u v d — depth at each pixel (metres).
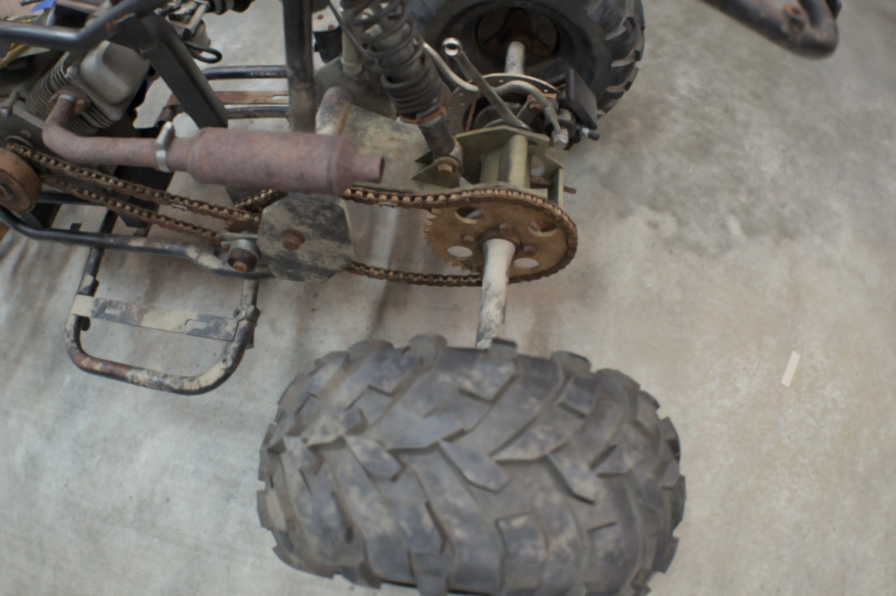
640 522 0.371
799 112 1.012
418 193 0.604
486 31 0.823
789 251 0.854
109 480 0.709
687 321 0.803
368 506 0.355
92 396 0.772
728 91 1.036
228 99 0.825
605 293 0.830
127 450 0.732
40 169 0.599
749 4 0.271
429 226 0.639
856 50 1.135
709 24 1.147
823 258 0.845
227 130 0.436
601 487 0.350
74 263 0.892
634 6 0.708
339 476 0.373
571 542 0.343
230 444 0.739
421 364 0.398
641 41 0.758
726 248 0.860
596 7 0.679
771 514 0.658
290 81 0.422
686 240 0.870
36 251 0.911
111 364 0.623
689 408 0.741
